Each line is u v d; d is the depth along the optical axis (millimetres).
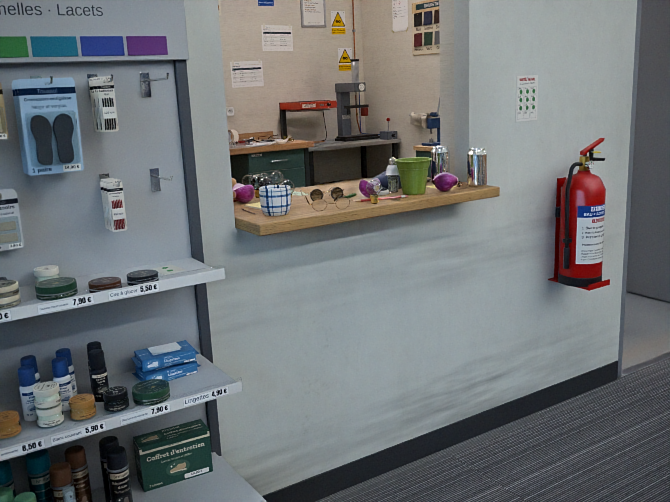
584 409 2894
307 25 6182
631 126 2912
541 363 2862
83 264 1769
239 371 2104
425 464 2534
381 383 2415
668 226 4074
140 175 1808
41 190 1685
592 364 3050
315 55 6291
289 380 2207
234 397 2110
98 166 1747
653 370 3238
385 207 2105
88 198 1748
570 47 2633
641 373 3212
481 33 2386
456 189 2330
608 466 2469
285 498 2269
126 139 1773
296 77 6227
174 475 1893
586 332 2988
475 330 2620
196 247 1910
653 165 4093
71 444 1832
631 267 4329
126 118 1764
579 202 2594
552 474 2435
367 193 2214
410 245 2379
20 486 1780
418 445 2553
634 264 4307
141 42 1720
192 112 1887
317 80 6346
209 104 1909
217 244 1993
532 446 2624
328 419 2318
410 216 2357
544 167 2670
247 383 2126
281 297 2138
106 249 1794
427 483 2414
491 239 2583
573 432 2713
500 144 2524
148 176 1820
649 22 3973
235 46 5870
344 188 2462
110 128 1638
